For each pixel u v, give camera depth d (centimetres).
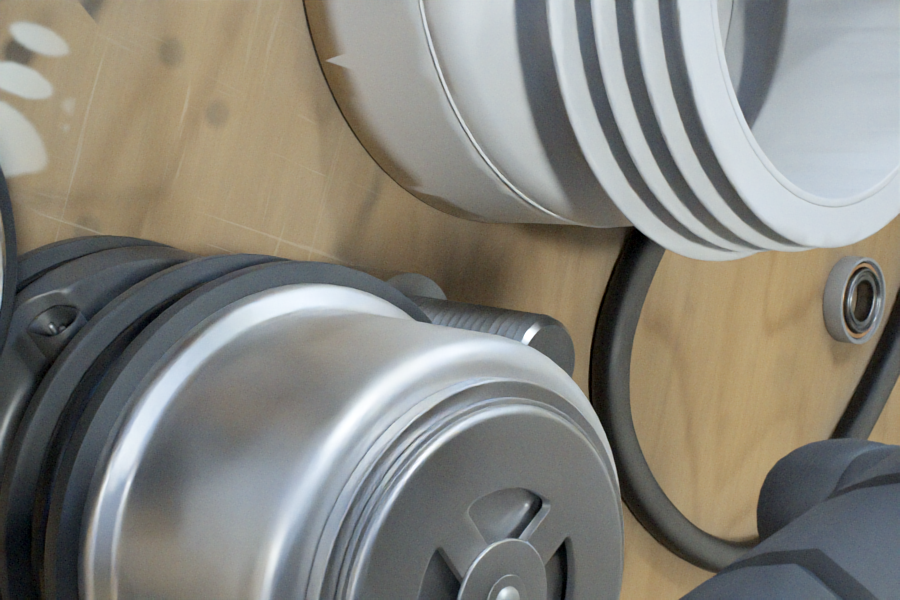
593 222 31.6
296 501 17.7
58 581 20.2
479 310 28.9
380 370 18.7
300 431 18.3
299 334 20.8
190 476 19.3
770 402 45.5
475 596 19.1
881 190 29.4
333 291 22.7
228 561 18.1
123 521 20.1
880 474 8.3
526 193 30.5
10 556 21.4
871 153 30.6
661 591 42.4
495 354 19.9
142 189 28.4
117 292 25.5
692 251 29.5
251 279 22.0
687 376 42.2
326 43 30.7
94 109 27.5
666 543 41.2
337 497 18.0
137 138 28.2
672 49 25.3
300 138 31.1
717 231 28.5
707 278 42.4
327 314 21.7
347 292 22.9
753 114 35.4
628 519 40.9
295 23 30.7
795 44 33.8
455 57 28.1
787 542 7.9
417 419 18.5
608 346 38.1
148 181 28.5
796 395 46.6
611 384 38.2
